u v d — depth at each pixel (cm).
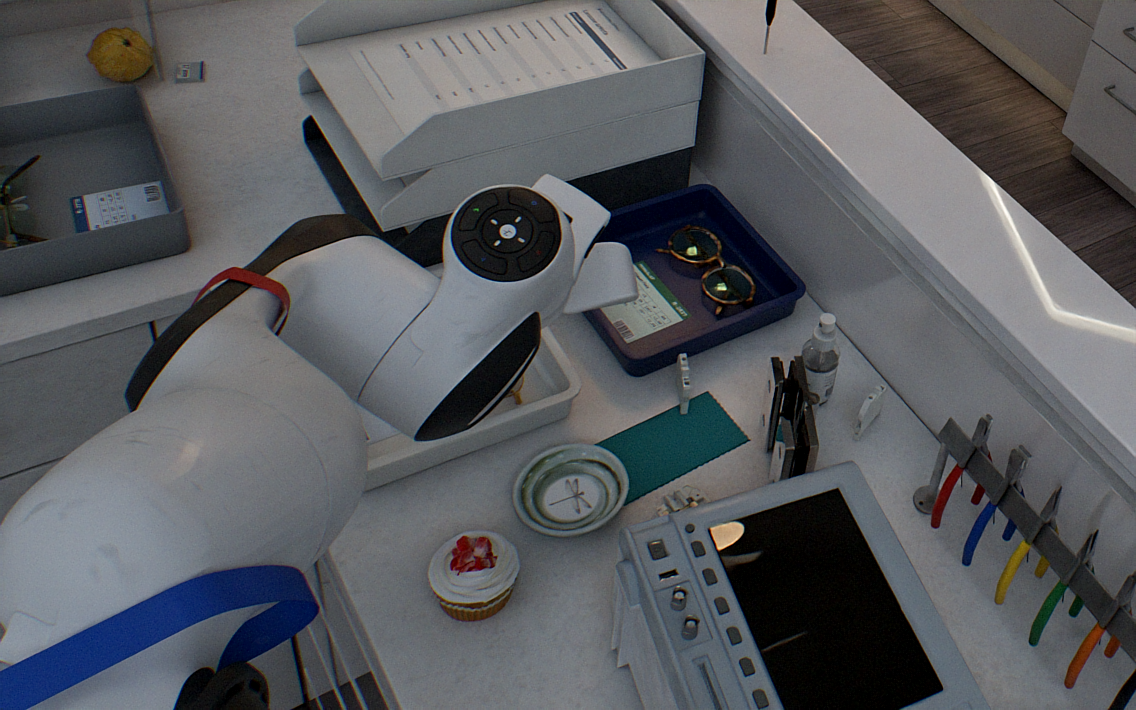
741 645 84.8
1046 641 104.8
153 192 122.4
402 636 92.2
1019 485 103.8
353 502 59.7
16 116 121.4
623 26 143.9
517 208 80.1
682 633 84.9
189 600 46.7
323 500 56.1
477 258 77.6
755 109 132.6
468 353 78.6
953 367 115.7
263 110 137.0
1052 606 98.7
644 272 129.4
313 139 134.4
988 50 364.8
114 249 112.4
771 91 125.9
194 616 46.4
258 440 53.5
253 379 57.8
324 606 108.0
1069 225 302.8
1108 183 321.0
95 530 45.9
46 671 43.3
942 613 104.7
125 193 121.4
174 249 116.4
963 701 85.7
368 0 129.3
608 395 115.5
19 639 44.9
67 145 125.0
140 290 112.6
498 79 129.9
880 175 118.3
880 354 125.2
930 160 122.3
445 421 78.7
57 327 107.1
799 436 108.8
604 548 102.3
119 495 46.8
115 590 45.7
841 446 117.0
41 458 114.6
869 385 124.2
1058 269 112.8
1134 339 107.3
